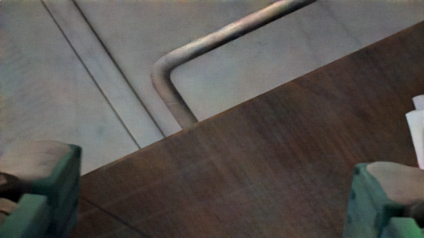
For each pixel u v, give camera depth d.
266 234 0.483
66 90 1.417
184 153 0.491
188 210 0.492
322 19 1.318
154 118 1.386
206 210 0.490
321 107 0.472
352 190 0.198
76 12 1.406
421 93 0.460
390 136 0.465
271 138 0.479
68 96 1.417
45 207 0.163
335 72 0.469
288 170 0.478
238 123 0.483
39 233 0.155
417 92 0.460
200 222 0.491
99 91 1.405
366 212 0.181
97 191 0.504
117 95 1.398
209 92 1.364
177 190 0.493
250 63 1.346
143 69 1.386
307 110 0.474
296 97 0.475
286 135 0.477
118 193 0.501
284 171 0.479
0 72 1.442
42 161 0.181
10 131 1.444
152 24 1.378
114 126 1.402
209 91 1.363
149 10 1.378
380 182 0.185
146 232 0.498
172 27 1.371
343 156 0.471
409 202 0.173
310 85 0.473
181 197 0.493
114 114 1.401
